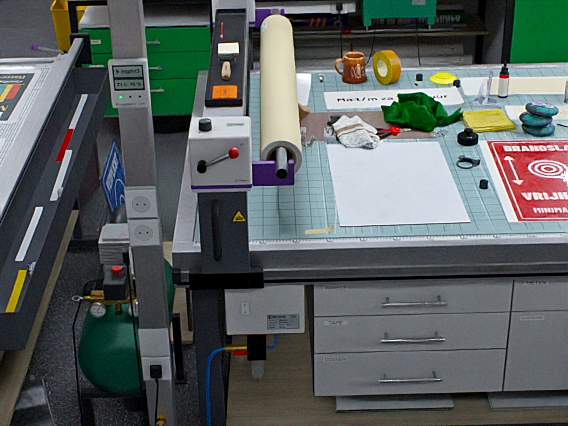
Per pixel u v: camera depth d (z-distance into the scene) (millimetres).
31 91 4227
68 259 4823
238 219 2971
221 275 3057
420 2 5562
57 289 4595
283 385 3709
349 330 3299
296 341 3945
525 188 3393
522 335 3321
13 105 4097
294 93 3472
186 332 4203
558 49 5729
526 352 3353
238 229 2987
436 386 3410
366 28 5644
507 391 3634
